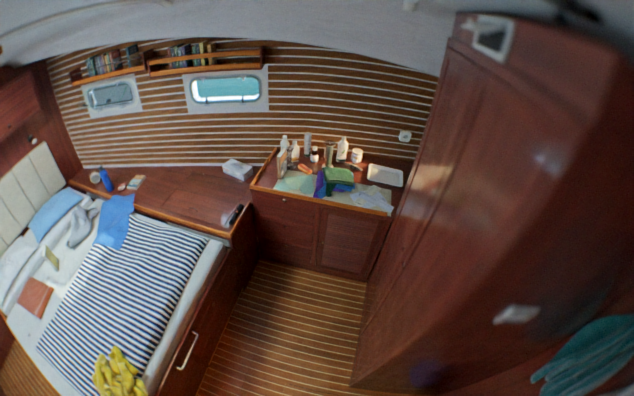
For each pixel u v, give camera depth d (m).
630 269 0.275
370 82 1.608
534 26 0.285
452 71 0.768
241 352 1.553
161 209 1.660
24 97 0.991
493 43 0.461
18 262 1.014
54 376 0.651
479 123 0.537
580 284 0.351
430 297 0.649
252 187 1.622
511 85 0.378
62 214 1.461
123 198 1.672
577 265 0.322
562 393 0.371
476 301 0.458
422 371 0.880
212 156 2.016
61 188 1.737
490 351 0.643
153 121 1.759
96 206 1.619
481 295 0.441
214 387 1.333
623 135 0.163
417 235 0.924
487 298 0.444
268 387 1.383
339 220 1.643
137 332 0.948
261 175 1.744
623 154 0.176
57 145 1.605
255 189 1.627
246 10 0.989
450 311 0.503
